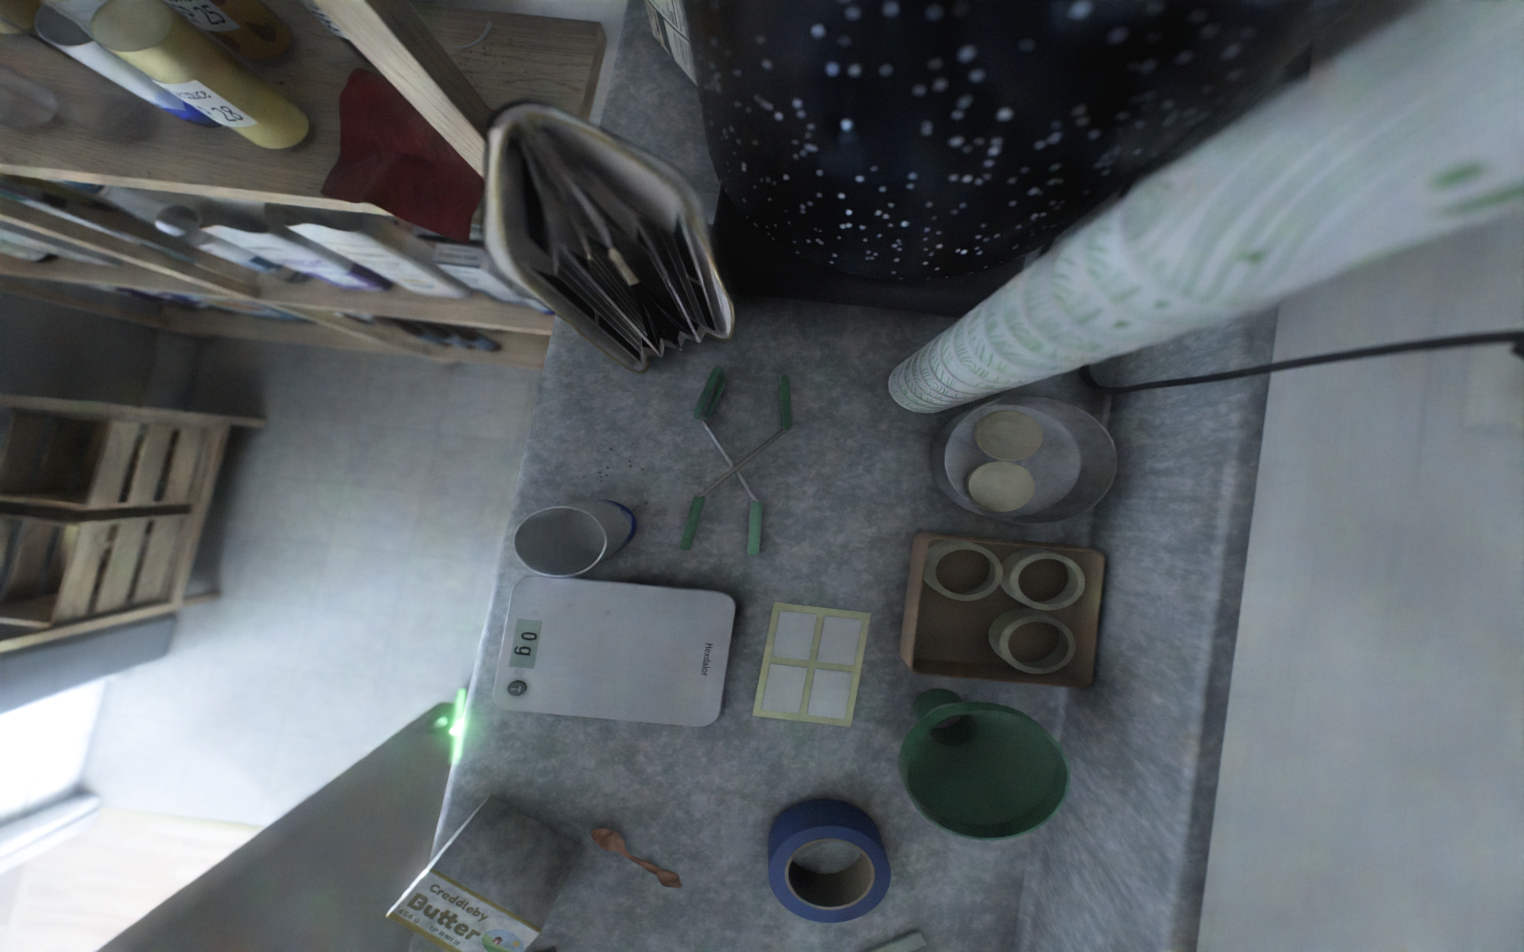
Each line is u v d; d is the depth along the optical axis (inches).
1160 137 6.22
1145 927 9.61
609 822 13.02
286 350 50.35
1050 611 13.27
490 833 12.04
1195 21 4.25
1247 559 9.58
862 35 4.84
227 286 28.77
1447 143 2.84
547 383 13.83
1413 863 6.61
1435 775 6.57
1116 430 13.13
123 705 47.95
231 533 49.08
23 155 15.55
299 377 50.15
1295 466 9.04
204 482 45.50
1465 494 6.80
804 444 13.70
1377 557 7.62
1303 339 9.34
